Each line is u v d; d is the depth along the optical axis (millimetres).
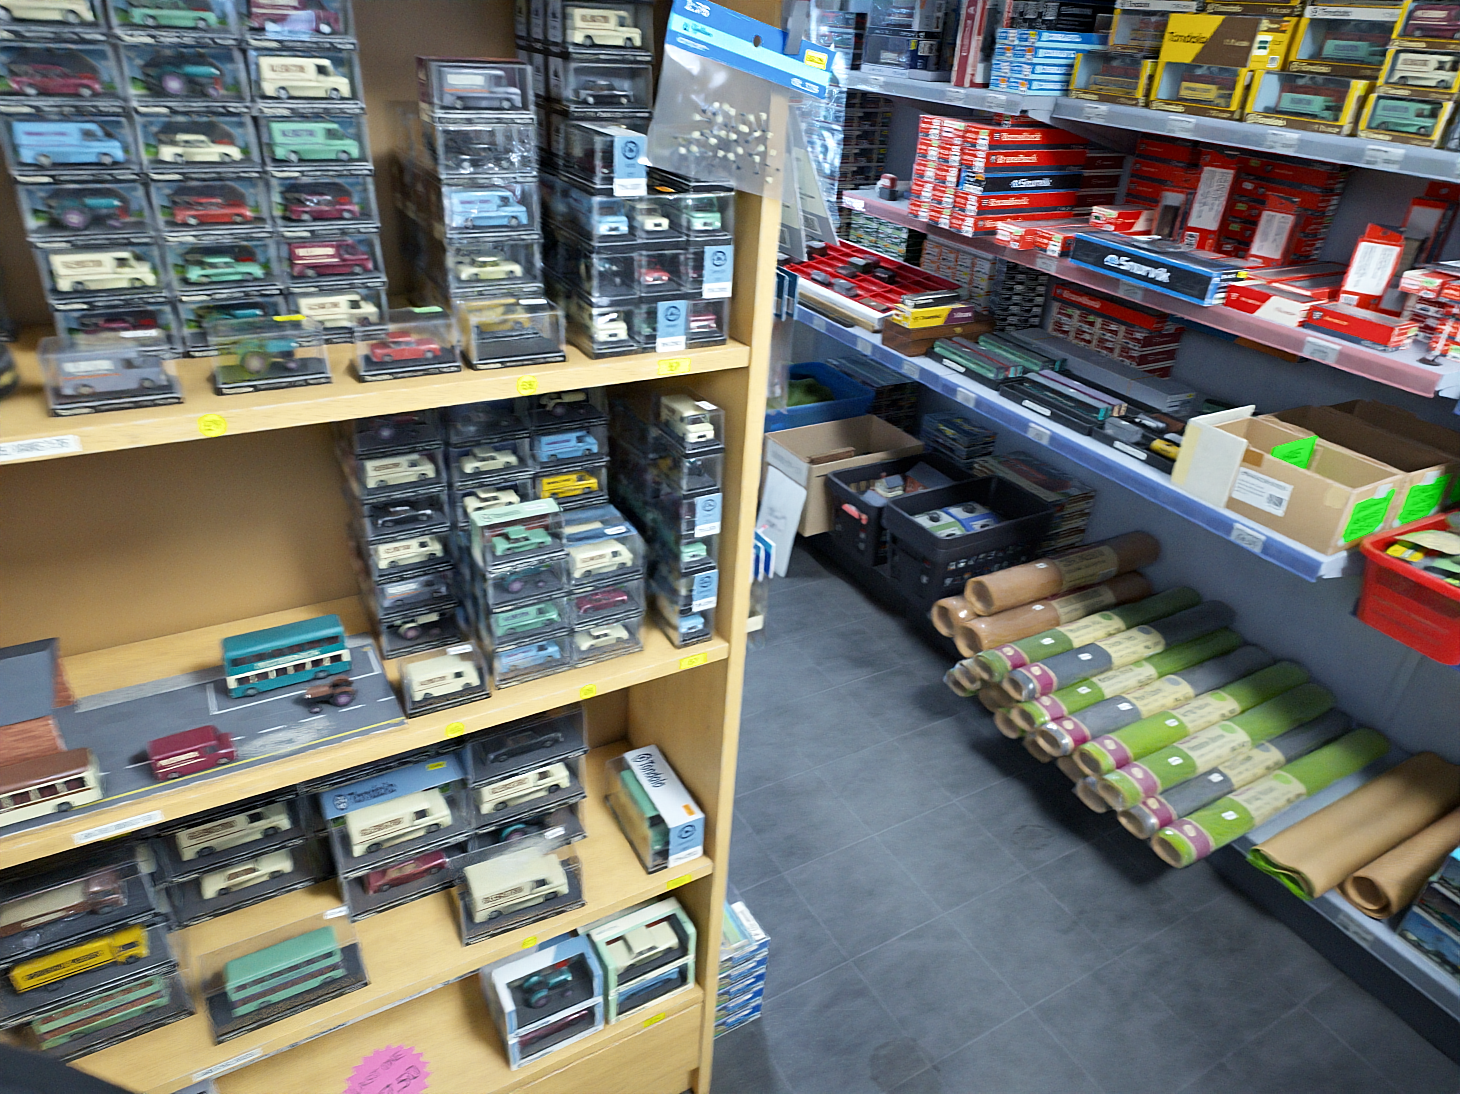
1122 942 1814
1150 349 2381
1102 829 2067
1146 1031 1655
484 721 955
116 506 947
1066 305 2516
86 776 793
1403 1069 1622
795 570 2943
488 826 1177
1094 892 1915
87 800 803
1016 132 2211
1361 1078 1603
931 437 3096
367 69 884
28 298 835
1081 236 2067
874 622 2717
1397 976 1692
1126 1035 1646
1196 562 2512
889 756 2230
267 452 995
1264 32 1773
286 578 1068
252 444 984
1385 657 2142
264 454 995
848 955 1752
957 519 2540
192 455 960
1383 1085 1595
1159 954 1795
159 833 1046
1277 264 2000
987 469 2825
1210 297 1835
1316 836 1829
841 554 2958
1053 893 1906
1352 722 2145
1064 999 1700
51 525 925
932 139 2342
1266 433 1867
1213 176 2074
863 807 2081
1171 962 1781
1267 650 2387
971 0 2181
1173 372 2459
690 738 1235
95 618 985
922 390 3315
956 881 1918
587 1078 1329
